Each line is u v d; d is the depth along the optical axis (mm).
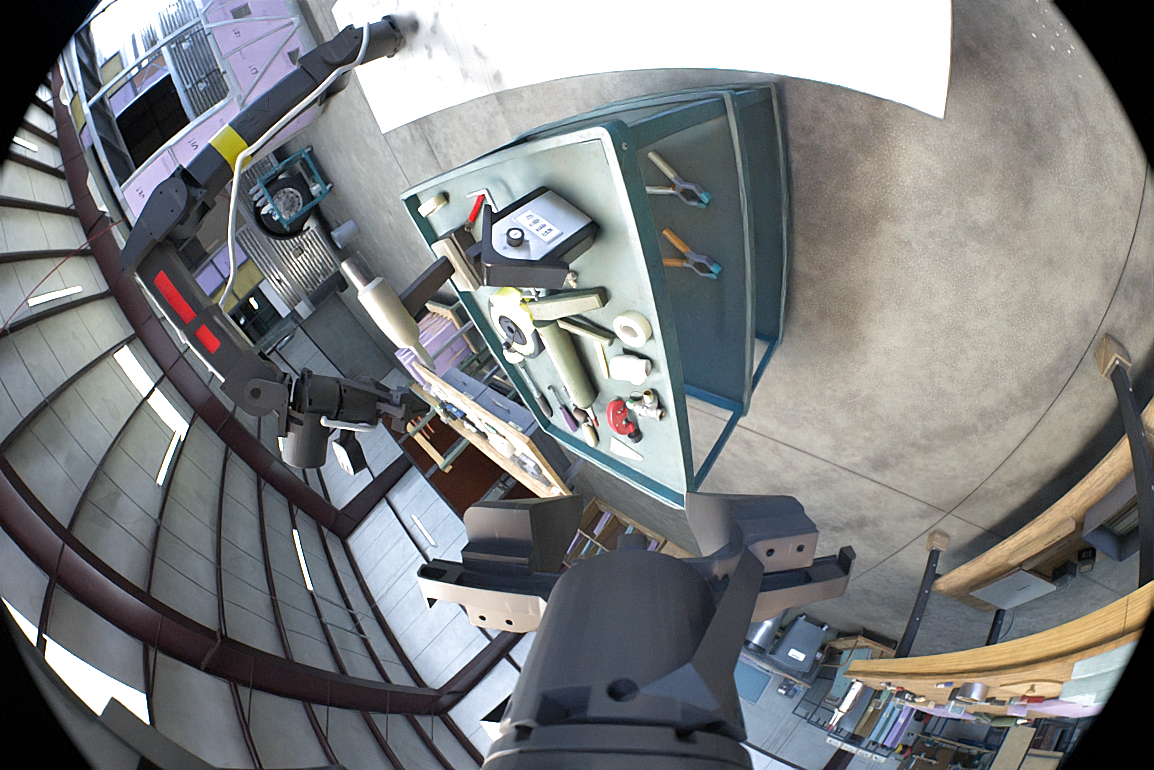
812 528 100
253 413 286
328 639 5145
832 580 91
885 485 1304
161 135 2234
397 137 1852
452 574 121
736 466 2211
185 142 896
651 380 596
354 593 8189
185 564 2801
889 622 2111
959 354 687
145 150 2072
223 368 256
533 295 571
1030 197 238
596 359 671
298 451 331
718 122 468
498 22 212
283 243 4331
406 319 586
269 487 8084
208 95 2001
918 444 1017
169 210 157
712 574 104
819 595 92
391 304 557
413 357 2966
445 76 304
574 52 213
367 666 5465
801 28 105
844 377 1147
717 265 713
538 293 573
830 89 508
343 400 381
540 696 51
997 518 759
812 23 98
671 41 166
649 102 485
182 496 3758
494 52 247
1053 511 326
